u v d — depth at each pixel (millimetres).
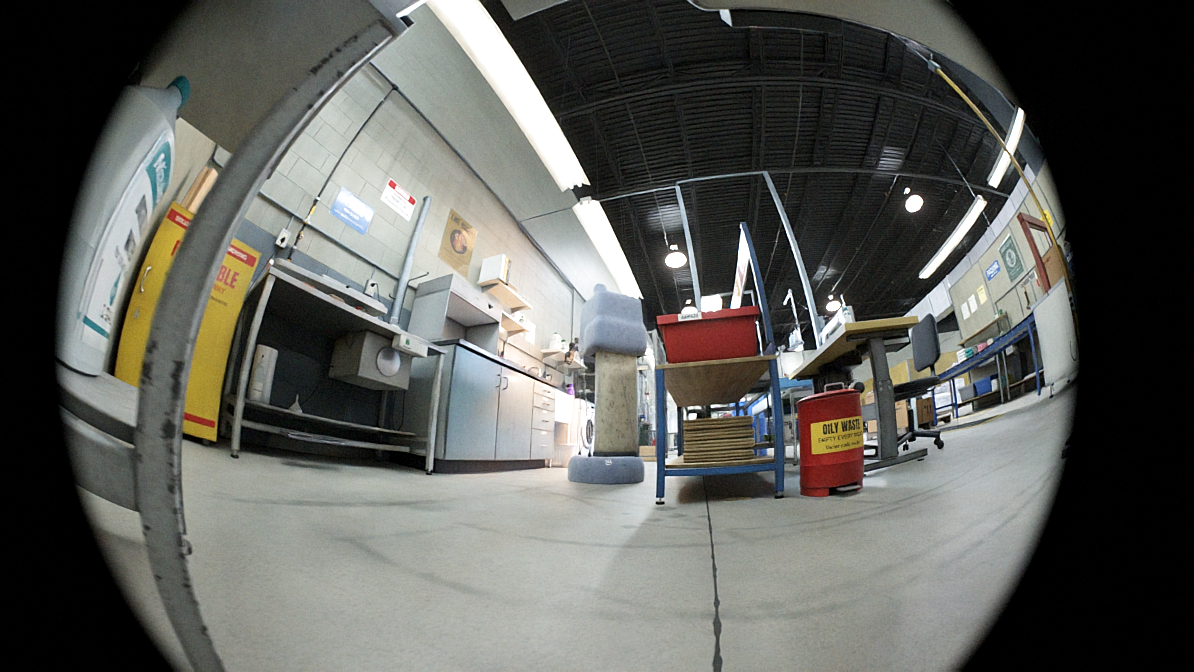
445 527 707
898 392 1192
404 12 243
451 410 1941
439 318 2244
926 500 374
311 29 133
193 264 77
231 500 364
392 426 2093
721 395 2026
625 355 2266
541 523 866
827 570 312
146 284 384
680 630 267
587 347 2287
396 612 263
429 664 179
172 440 59
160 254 438
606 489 1673
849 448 820
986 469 258
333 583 276
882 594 168
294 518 451
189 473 338
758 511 845
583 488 1707
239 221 270
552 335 4631
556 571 494
